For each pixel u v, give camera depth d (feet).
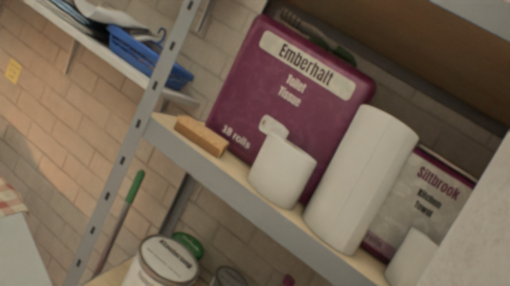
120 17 2.593
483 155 2.514
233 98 2.219
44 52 3.763
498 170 1.013
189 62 3.230
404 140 1.539
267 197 1.721
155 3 3.335
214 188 1.723
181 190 3.205
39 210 3.804
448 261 1.028
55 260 3.742
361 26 2.392
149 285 2.069
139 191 3.407
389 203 1.946
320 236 1.649
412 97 2.657
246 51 2.188
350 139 1.676
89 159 3.589
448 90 2.484
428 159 1.895
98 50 2.481
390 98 2.706
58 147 3.714
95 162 3.566
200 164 1.745
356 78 2.018
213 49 3.155
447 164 1.896
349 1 2.137
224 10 3.120
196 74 3.209
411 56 2.332
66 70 3.624
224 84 2.254
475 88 2.164
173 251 2.405
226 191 1.704
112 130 3.498
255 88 2.179
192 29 3.218
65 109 3.680
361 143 1.607
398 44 2.282
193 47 3.216
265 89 2.162
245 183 1.769
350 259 1.644
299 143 2.115
